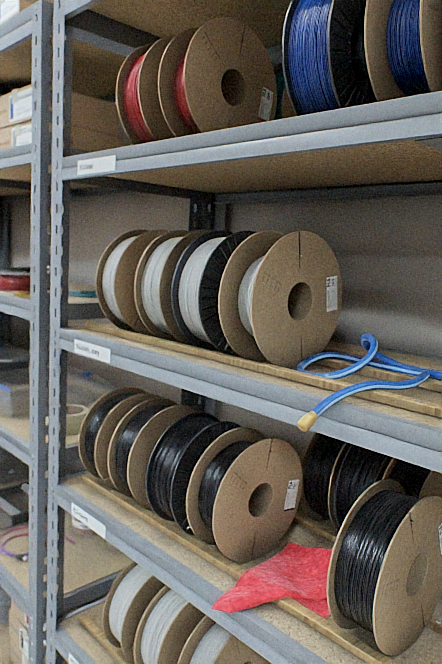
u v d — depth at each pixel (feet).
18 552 4.738
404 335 3.387
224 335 2.587
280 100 3.145
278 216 4.049
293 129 2.091
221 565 2.779
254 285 2.370
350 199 3.606
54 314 3.541
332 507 3.032
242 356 2.678
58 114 3.359
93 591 4.337
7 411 4.773
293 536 3.160
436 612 2.538
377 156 2.476
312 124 2.027
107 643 3.650
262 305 2.420
